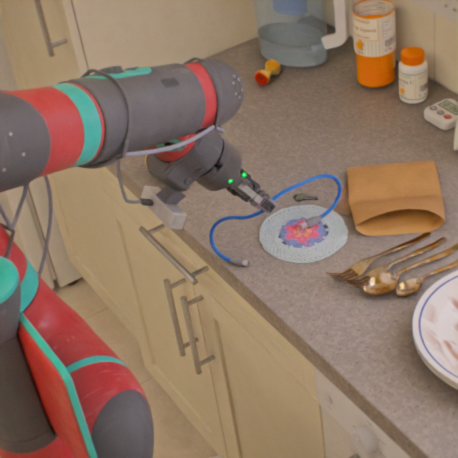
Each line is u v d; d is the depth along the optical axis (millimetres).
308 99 1959
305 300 1503
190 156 1382
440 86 1938
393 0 1962
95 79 1059
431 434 1276
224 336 1879
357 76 1976
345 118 1888
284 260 1581
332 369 1392
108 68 1093
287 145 1840
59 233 2867
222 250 1621
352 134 1843
